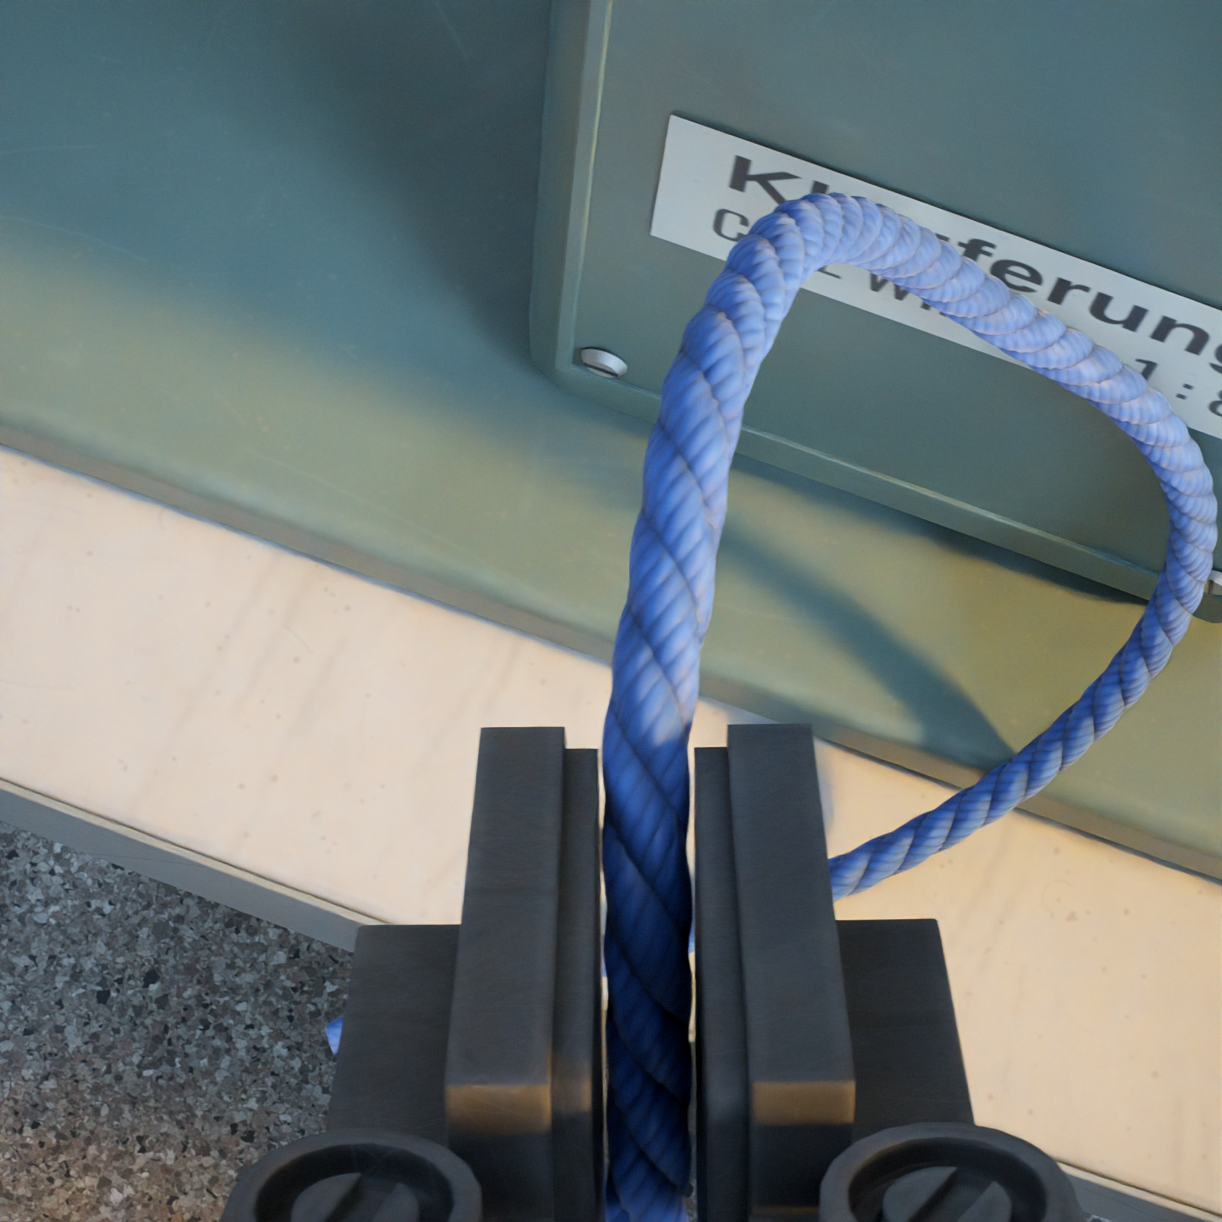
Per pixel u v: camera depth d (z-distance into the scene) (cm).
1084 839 34.9
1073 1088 34.1
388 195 35.3
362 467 34.3
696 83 25.2
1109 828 34.1
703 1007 14.5
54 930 123.8
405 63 35.8
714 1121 13.4
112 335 34.6
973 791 33.5
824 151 25.6
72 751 34.5
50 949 123.5
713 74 25.0
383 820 34.5
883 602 34.2
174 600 35.1
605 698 35.1
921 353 29.1
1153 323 26.4
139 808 34.4
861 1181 13.0
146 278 34.8
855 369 30.1
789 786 15.8
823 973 14.0
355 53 35.8
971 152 24.6
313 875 34.3
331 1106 14.4
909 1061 14.7
